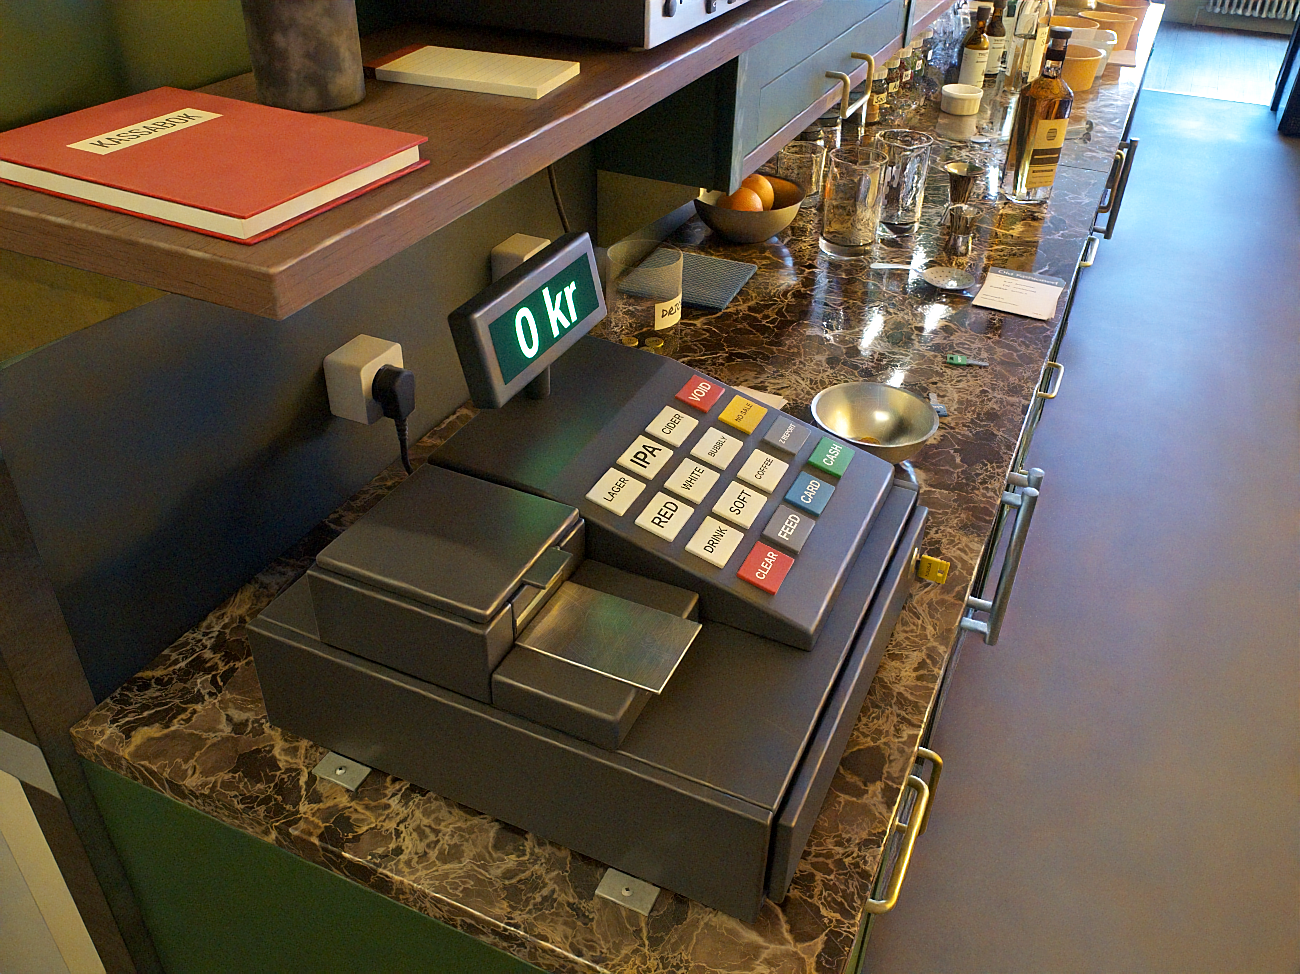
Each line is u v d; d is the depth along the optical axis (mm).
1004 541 2610
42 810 895
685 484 859
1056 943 1732
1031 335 1466
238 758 828
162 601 910
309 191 559
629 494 834
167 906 946
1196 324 3639
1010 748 2068
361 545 749
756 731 721
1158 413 3139
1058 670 2248
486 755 747
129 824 890
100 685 871
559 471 838
